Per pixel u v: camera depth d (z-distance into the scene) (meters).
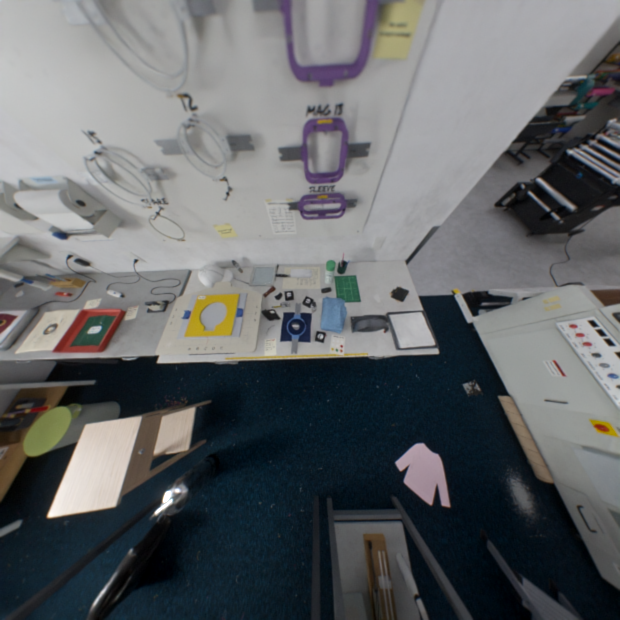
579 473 1.077
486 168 0.653
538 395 1.254
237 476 1.339
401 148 0.585
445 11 0.362
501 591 1.050
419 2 0.346
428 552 0.858
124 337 0.984
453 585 1.066
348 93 0.459
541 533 1.152
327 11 0.353
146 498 1.298
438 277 2.162
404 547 1.020
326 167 0.624
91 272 1.219
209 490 1.307
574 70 2.641
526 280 2.097
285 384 1.639
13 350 0.969
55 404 1.450
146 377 1.712
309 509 1.242
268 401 1.576
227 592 1.082
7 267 1.137
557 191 2.094
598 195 1.784
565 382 1.115
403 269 1.146
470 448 1.371
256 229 0.885
